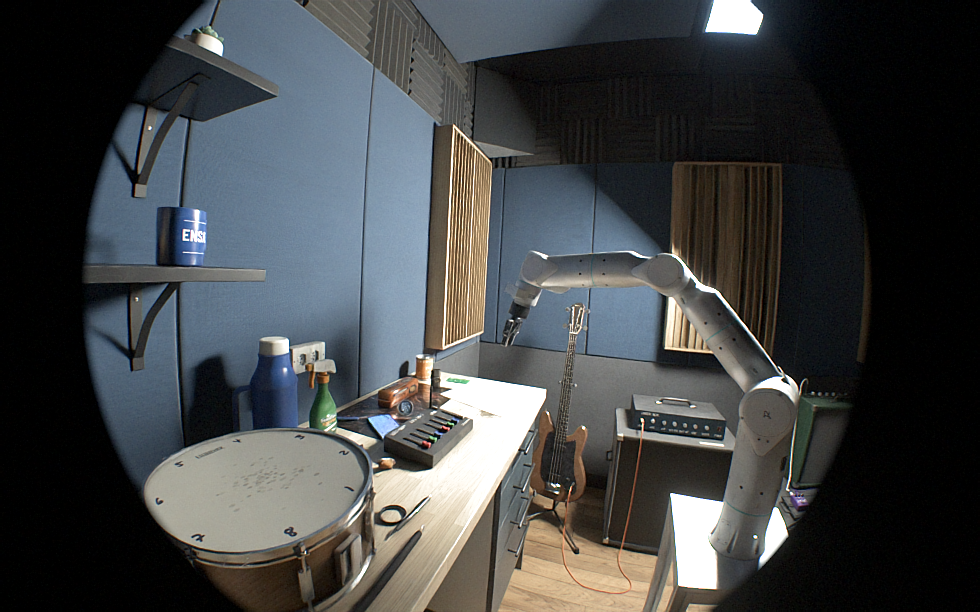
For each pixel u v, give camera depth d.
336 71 1.036
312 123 0.973
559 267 1.047
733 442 1.527
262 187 0.842
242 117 0.766
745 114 1.856
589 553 1.615
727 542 0.688
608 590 1.372
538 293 1.259
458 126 1.932
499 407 1.240
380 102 1.261
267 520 0.418
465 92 1.988
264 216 0.856
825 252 1.705
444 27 1.542
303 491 0.493
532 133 2.285
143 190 0.575
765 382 0.695
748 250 1.796
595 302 2.196
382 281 1.357
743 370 0.763
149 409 0.606
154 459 0.606
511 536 1.227
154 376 0.620
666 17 1.328
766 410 0.653
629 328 2.126
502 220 2.411
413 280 1.576
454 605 1.090
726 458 1.470
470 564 1.062
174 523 0.363
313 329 1.041
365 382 1.294
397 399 1.202
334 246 1.104
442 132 1.653
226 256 0.766
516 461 1.194
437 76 1.654
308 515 0.441
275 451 0.598
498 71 2.159
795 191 1.759
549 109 2.271
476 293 2.108
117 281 0.374
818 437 1.409
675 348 1.943
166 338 0.644
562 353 2.278
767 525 0.657
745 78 1.834
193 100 0.569
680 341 1.950
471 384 1.479
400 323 1.497
